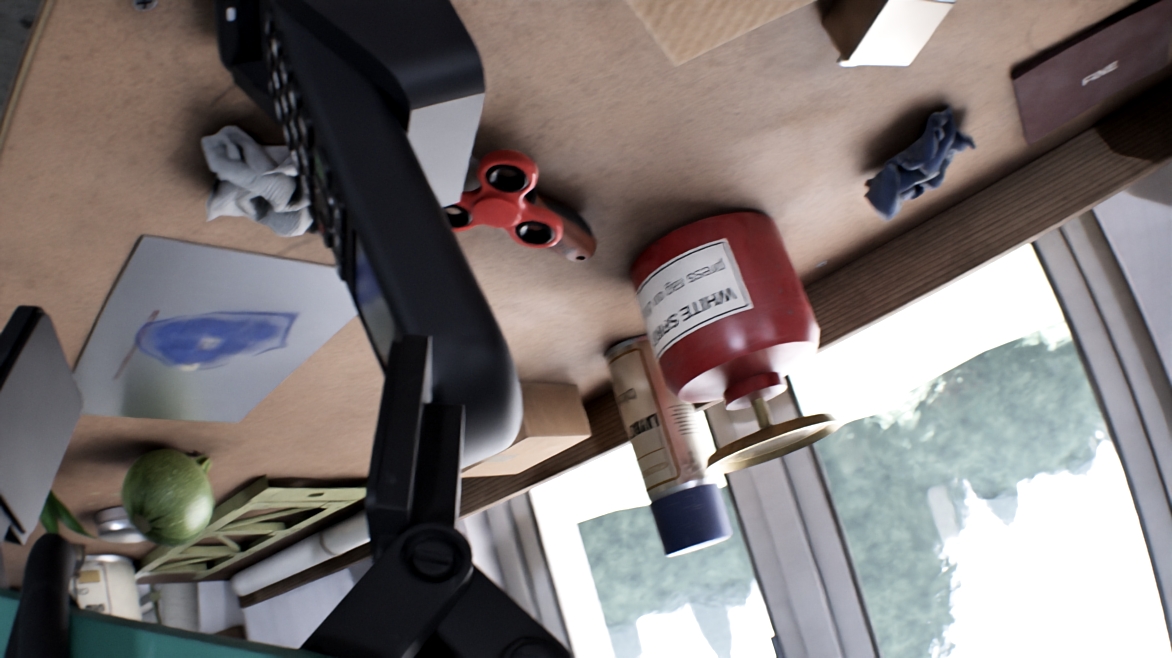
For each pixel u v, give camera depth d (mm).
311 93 194
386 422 124
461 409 138
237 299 440
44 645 69
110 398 505
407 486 114
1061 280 678
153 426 582
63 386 138
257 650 87
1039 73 428
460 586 107
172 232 360
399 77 191
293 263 424
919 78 419
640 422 686
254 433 664
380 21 196
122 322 417
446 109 204
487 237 467
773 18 260
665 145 426
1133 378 610
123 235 346
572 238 446
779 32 353
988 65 420
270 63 225
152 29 240
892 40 329
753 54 366
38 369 127
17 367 119
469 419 178
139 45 244
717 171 468
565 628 1049
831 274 692
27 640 69
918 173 489
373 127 194
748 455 541
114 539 783
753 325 487
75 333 411
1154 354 597
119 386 493
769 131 439
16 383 118
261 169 299
